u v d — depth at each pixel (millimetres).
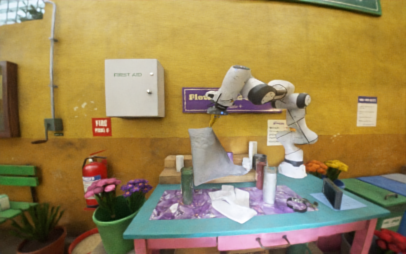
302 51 964
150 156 965
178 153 974
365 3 930
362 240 476
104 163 947
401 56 1013
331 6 932
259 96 436
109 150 946
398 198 681
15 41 845
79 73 893
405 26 995
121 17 879
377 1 934
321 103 1003
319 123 1014
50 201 950
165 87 933
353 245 507
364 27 975
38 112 897
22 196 934
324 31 961
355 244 500
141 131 948
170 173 760
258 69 957
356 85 1008
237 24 925
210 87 935
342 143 1038
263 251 634
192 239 436
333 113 1014
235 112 958
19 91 877
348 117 1024
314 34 959
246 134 989
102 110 922
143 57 909
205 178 539
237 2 912
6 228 945
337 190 475
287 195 597
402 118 1057
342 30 968
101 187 561
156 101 792
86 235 847
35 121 900
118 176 963
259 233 403
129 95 781
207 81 945
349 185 894
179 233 391
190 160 850
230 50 937
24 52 857
